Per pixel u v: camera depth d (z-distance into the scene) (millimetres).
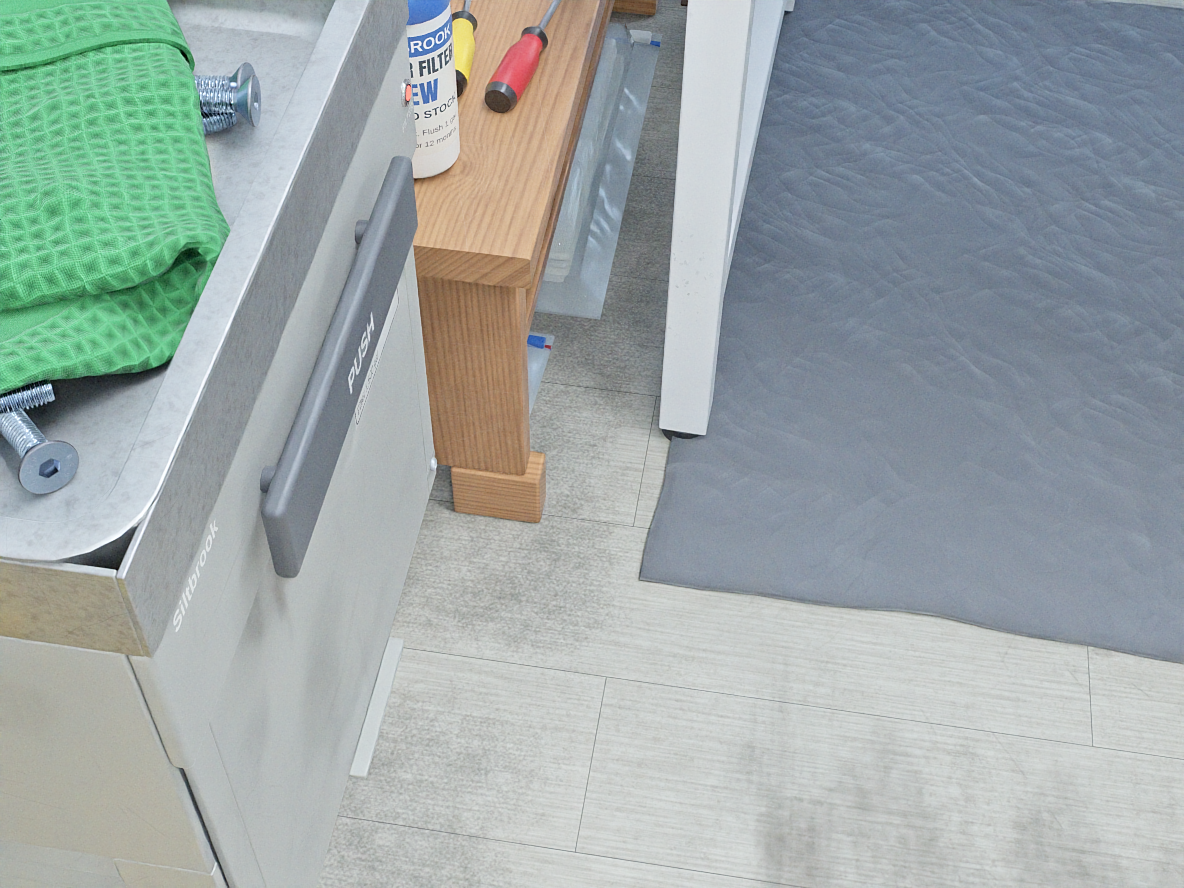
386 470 940
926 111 2020
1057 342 1757
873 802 1398
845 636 1510
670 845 1369
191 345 593
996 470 1638
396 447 960
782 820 1386
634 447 1659
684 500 1601
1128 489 1624
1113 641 1499
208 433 594
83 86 720
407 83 832
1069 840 1377
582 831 1377
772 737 1439
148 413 571
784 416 1682
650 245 1860
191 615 606
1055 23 2141
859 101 2031
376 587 955
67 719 615
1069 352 1747
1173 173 1947
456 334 1401
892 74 2069
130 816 676
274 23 799
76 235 634
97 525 538
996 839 1377
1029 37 2124
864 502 1607
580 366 1733
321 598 826
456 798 1395
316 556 805
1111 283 1820
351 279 722
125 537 542
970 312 1786
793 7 2129
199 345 593
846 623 1520
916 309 1787
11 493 606
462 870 1352
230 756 701
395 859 1358
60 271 625
